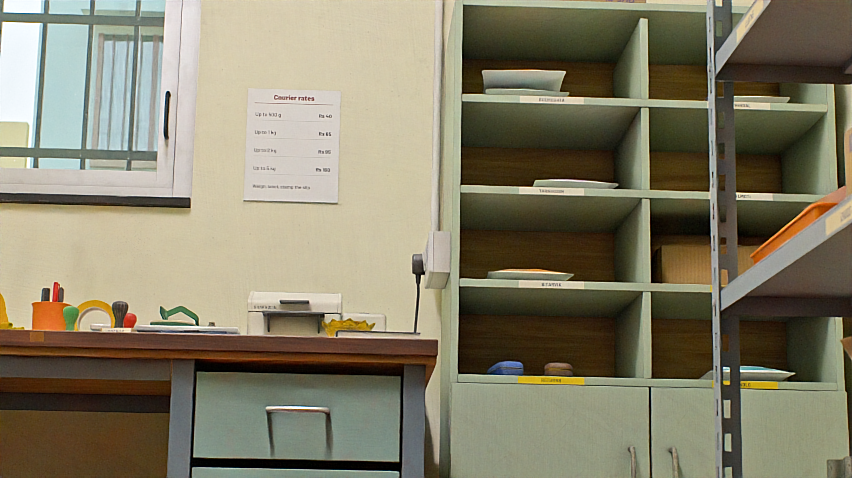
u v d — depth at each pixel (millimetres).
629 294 3130
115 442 3350
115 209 3450
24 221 3436
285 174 3477
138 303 3411
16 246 3425
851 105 3198
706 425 3020
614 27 3309
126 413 3363
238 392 2699
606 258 3456
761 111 3181
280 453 2681
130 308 3408
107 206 3451
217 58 3529
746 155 3517
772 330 3440
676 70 3550
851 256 2052
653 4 3206
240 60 3530
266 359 2690
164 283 3422
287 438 2687
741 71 2441
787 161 3467
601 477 2992
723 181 3503
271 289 3429
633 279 3201
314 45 3544
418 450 2687
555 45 3431
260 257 3443
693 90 3542
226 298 3421
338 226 3464
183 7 3581
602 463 2997
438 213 3458
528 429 3004
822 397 3041
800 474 3009
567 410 3015
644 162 3142
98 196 3436
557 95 3210
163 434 3357
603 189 3124
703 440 3014
